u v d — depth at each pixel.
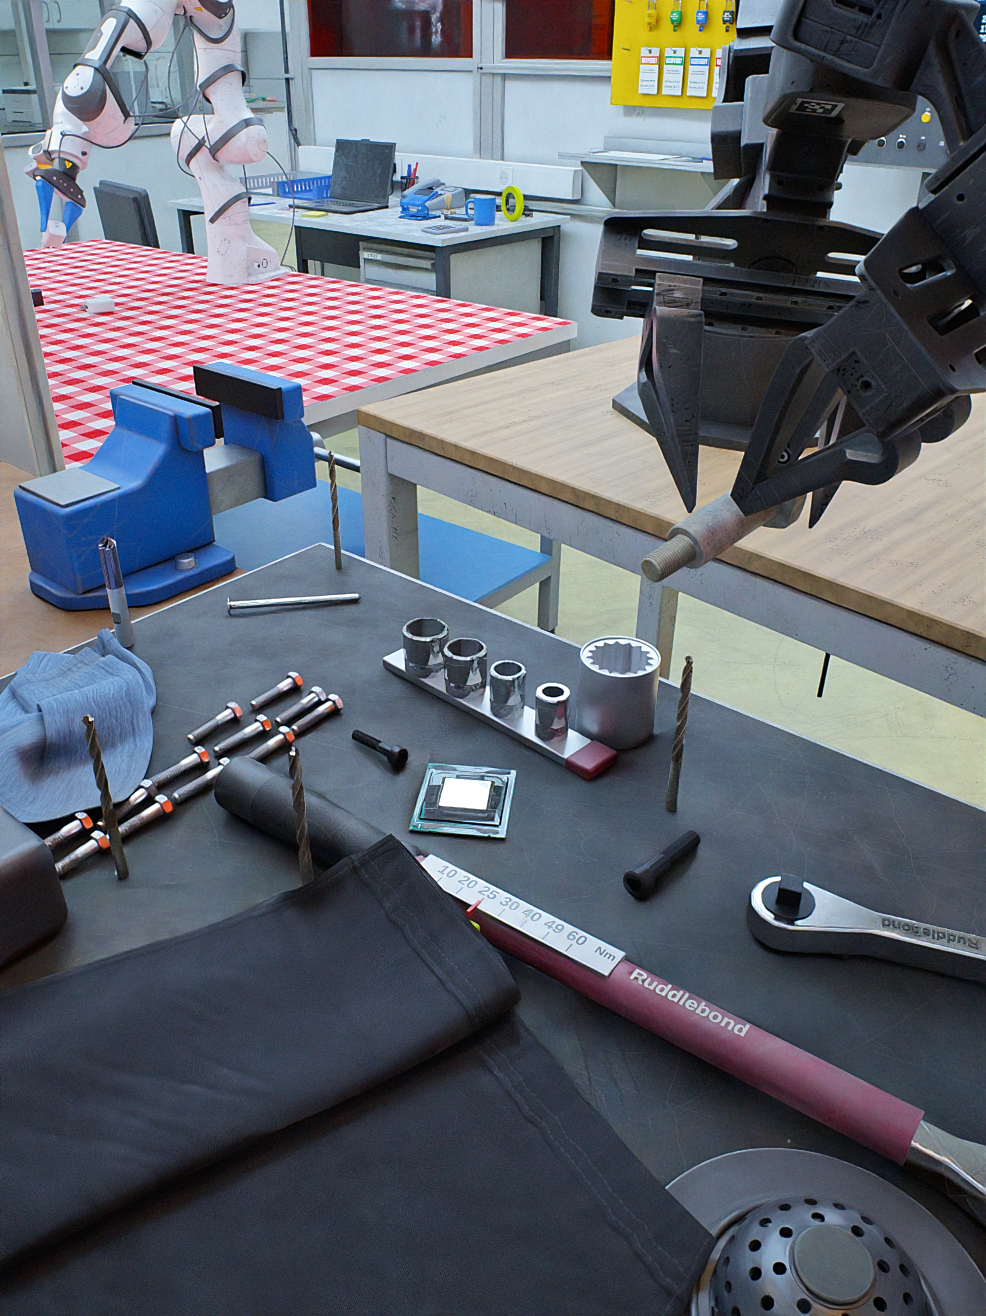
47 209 2.233
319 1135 0.348
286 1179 0.334
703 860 0.476
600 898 0.455
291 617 0.673
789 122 0.378
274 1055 0.367
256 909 0.436
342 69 4.605
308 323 2.277
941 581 0.634
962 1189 0.324
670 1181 0.340
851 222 3.470
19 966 0.418
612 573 3.006
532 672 0.616
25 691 0.581
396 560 0.981
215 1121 0.339
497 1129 0.350
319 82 4.728
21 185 5.253
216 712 0.578
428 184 4.262
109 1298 0.300
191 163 2.540
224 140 2.473
